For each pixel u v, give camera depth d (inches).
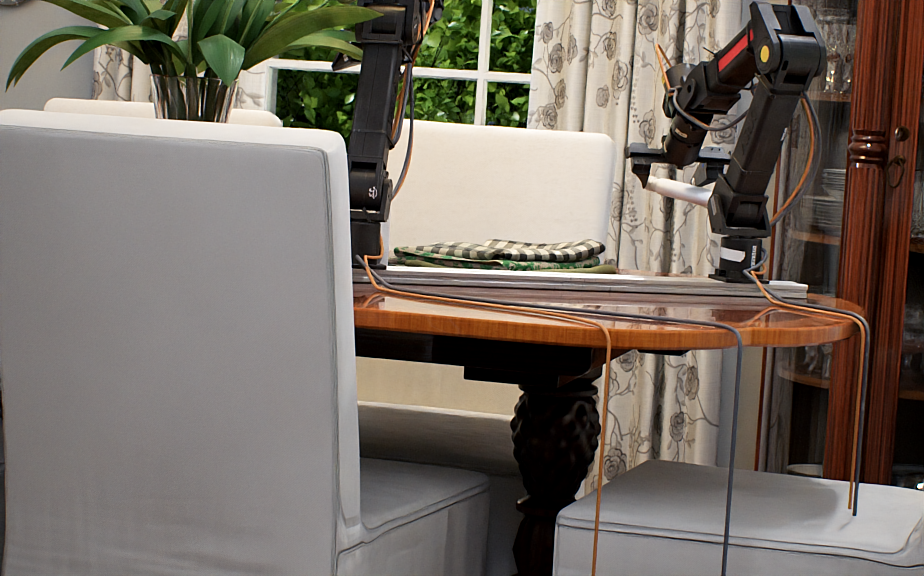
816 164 135.63
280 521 112.00
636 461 192.23
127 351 111.97
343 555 112.06
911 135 174.52
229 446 111.78
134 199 109.31
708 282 133.09
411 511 120.79
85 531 115.48
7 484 116.62
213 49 127.85
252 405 110.83
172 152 108.02
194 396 111.54
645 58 190.54
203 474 112.60
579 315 116.44
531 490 130.40
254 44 133.16
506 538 137.15
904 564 117.27
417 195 160.57
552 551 129.77
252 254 108.36
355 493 112.83
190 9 132.06
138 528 114.49
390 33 131.55
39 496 115.99
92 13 131.14
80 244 111.03
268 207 107.34
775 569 118.91
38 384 114.42
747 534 119.48
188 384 111.45
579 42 191.63
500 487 137.06
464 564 128.75
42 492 115.89
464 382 157.02
